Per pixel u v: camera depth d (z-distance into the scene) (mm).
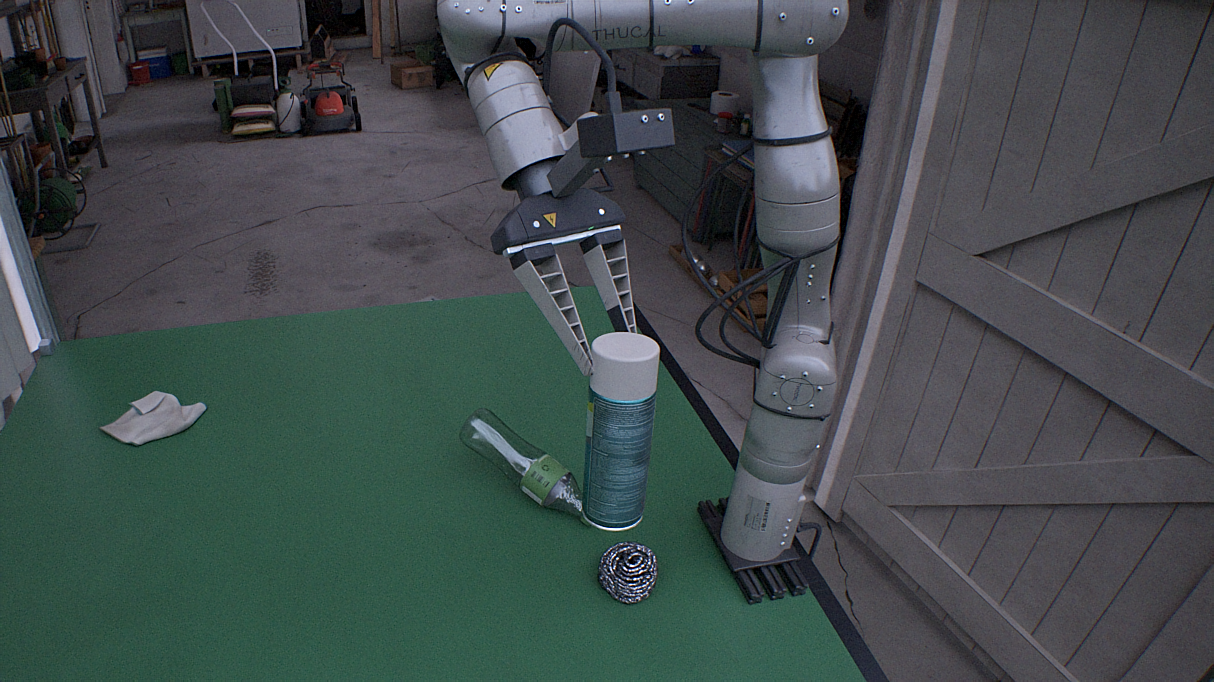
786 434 910
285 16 7974
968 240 1609
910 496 1943
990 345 1632
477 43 718
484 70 711
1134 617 1367
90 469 1312
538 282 688
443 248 4083
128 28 8109
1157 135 1164
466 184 4881
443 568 1095
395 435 1354
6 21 4979
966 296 1647
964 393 1732
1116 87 1212
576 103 5687
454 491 1228
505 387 1458
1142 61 1155
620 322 723
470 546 1127
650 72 4641
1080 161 1319
